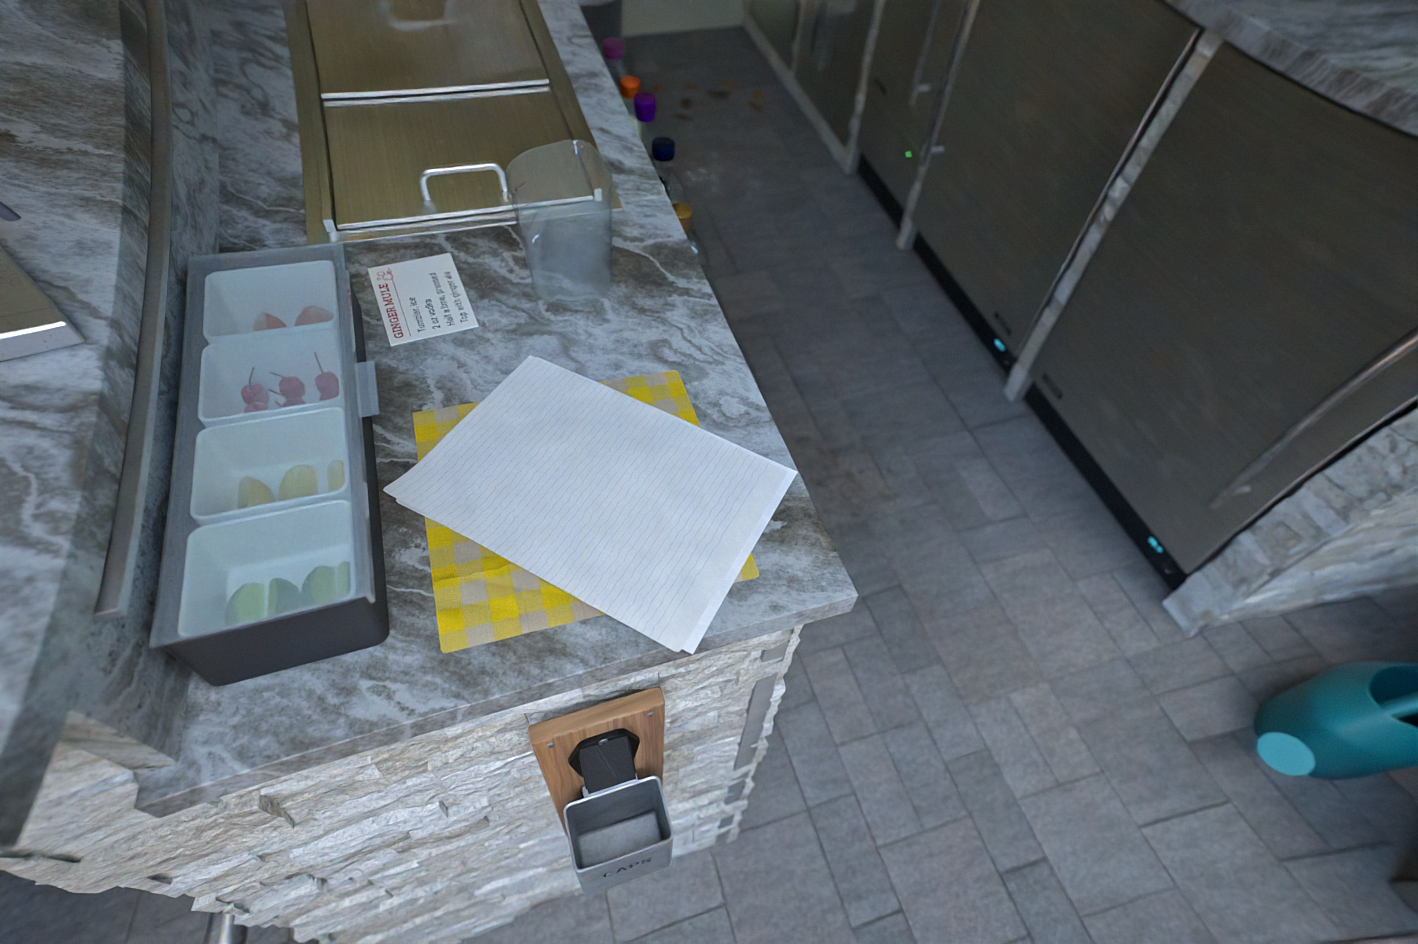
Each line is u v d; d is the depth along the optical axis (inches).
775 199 101.44
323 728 22.08
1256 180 53.05
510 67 43.42
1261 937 54.20
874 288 91.98
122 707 19.64
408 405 29.34
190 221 31.56
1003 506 73.52
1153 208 60.21
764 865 53.79
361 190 36.40
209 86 39.90
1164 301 60.86
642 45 123.67
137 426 22.14
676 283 34.59
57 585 17.97
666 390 30.60
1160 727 61.63
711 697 30.78
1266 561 58.00
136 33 32.59
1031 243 73.39
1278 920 54.88
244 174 37.03
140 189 27.41
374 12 45.64
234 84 41.24
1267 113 52.05
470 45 44.49
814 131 111.80
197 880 28.13
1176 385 61.41
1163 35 57.52
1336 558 59.10
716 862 53.72
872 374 83.17
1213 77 54.70
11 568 18.19
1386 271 48.01
